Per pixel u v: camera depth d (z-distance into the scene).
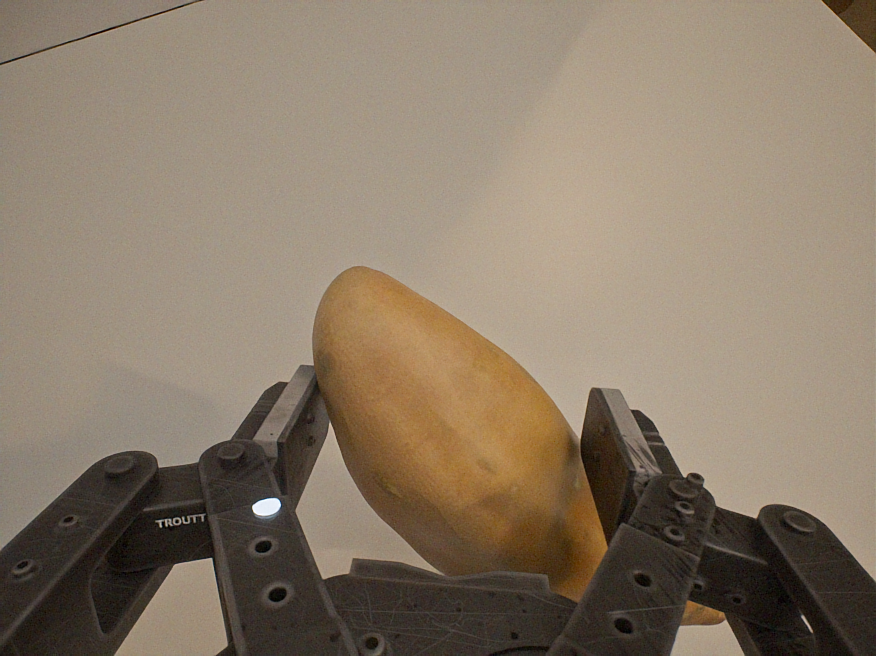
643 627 0.070
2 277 0.374
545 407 0.138
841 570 0.087
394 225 0.405
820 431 0.368
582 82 0.463
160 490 0.102
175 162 0.414
